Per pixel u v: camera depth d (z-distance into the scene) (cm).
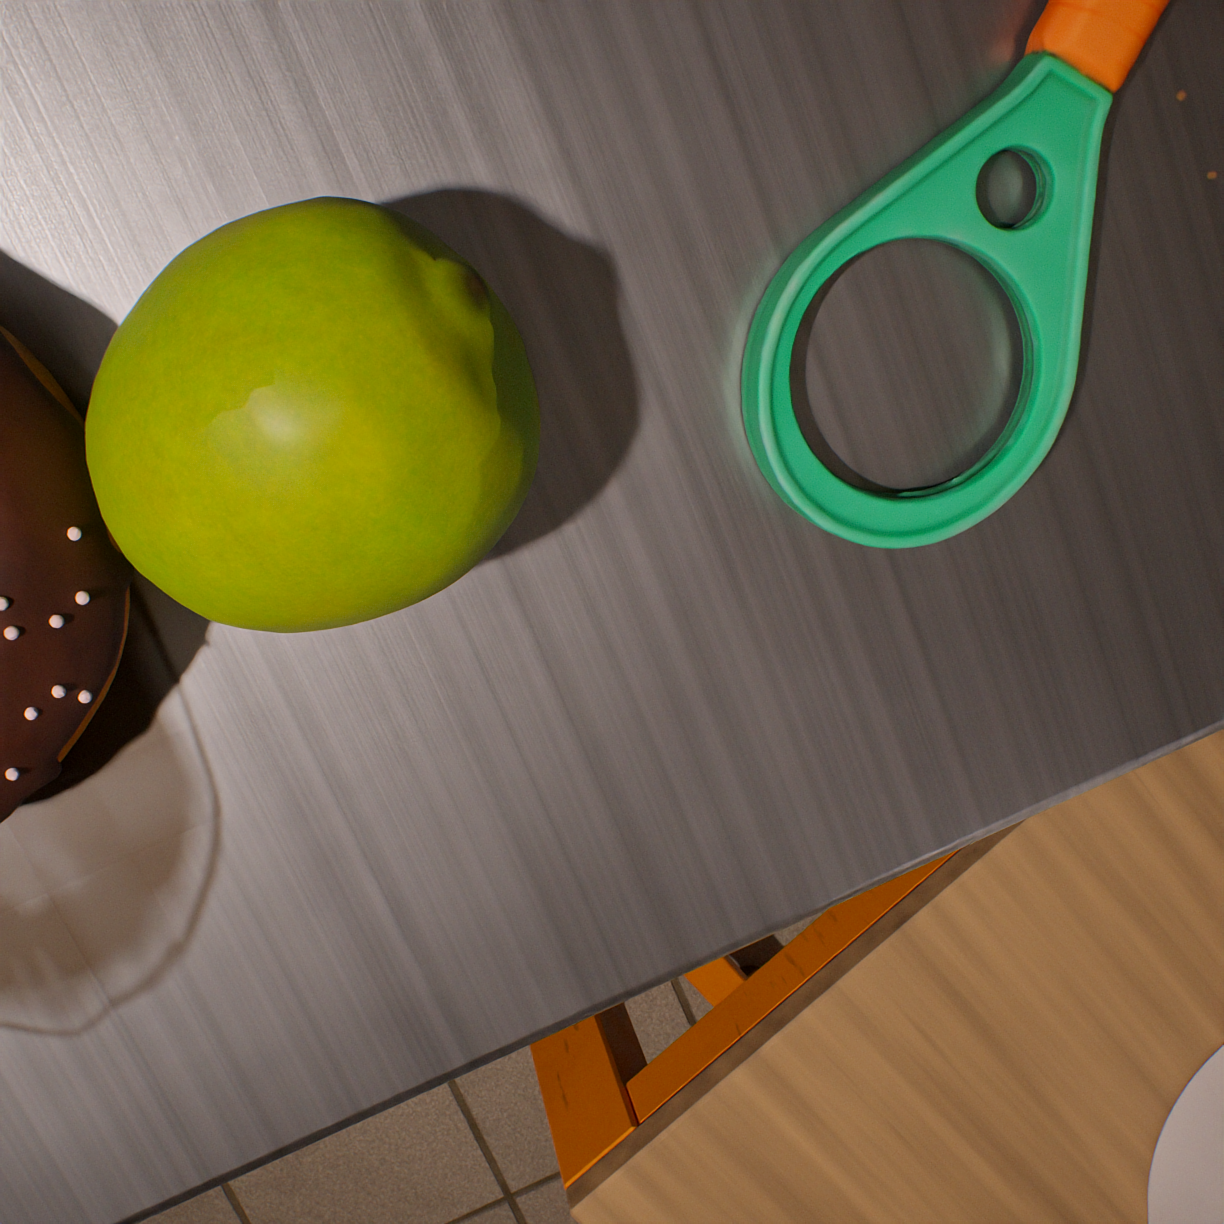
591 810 31.2
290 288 22.0
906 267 29.6
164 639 29.0
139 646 29.0
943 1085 55.6
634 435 29.5
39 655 24.9
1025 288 28.9
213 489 22.4
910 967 54.2
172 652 29.1
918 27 28.5
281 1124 31.8
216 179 27.2
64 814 29.4
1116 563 31.8
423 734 30.3
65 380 27.6
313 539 22.7
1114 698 32.5
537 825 31.1
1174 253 30.4
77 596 25.0
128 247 27.2
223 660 29.3
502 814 30.9
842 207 29.1
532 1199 135.2
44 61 26.3
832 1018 54.2
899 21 28.4
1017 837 53.7
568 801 31.1
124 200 27.1
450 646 29.9
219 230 23.4
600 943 32.0
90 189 26.9
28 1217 31.4
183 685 29.3
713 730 31.2
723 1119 54.5
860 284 29.5
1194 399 31.2
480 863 31.1
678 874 31.9
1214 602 32.3
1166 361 30.9
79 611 25.2
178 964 30.6
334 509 22.4
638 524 29.9
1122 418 31.0
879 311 29.7
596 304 28.8
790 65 28.3
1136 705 32.6
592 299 28.8
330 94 27.2
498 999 31.9
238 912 30.5
